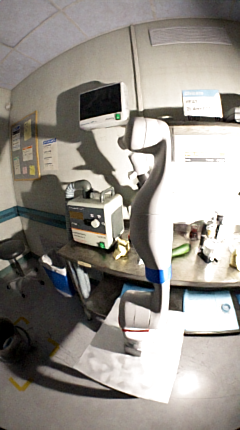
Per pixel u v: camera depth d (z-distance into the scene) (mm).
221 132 576
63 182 1147
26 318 764
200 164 744
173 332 317
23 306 887
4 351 284
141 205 251
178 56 610
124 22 593
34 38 590
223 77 548
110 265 593
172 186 837
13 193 1519
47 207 1304
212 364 335
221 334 546
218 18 367
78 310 973
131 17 539
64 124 1023
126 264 596
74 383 304
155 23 563
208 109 526
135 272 539
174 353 234
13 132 1295
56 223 1272
